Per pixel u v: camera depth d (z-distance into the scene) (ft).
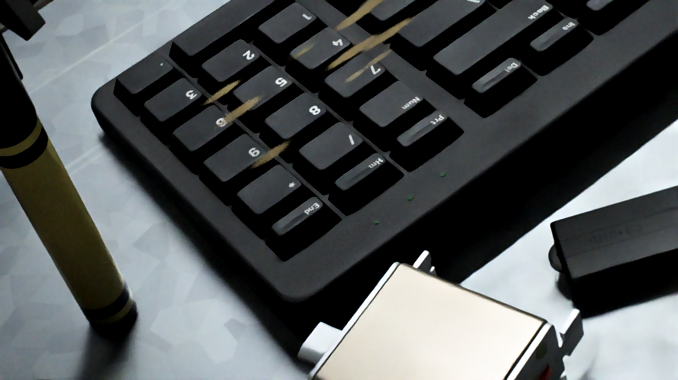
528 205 1.644
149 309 1.675
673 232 1.530
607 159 1.658
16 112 1.445
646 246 1.527
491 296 1.580
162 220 1.754
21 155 1.474
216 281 1.679
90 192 1.809
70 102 1.916
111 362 1.641
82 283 1.601
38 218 1.534
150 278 1.703
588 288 1.531
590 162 1.661
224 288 1.670
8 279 1.751
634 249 1.528
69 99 1.920
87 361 1.649
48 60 1.976
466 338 1.435
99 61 1.951
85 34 1.991
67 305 1.706
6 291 1.740
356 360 1.449
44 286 1.732
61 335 1.680
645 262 1.519
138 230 1.753
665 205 1.554
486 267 1.605
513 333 1.426
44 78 1.956
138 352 1.641
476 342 1.430
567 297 1.557
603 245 1.540
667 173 1.626
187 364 1.616
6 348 1.686
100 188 1.809
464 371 1.412
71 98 1.920
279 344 1.605
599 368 1.494
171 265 1.708
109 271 1.612
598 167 1.654
